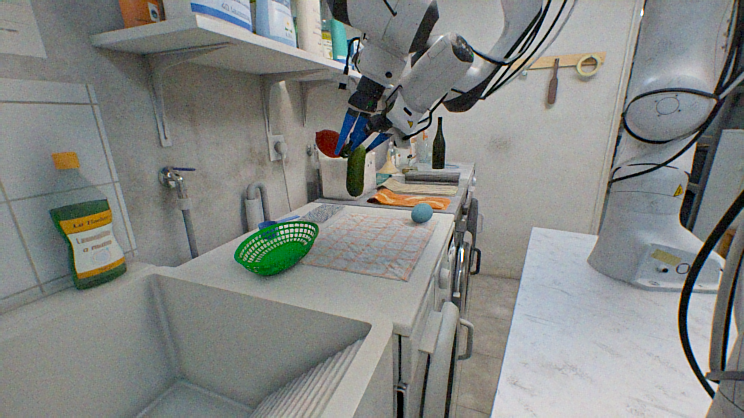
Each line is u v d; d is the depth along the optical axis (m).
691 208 2.640
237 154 0.908
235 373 0.592
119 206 0.626
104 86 0.587
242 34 0.548
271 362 0.542
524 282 0.613
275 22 0.700
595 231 2.059
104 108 0.590
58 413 0.481
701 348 0.432
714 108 0.461
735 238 0.214
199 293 0.562
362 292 0.565
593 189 1.894
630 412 0.343
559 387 0.377
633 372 0.395
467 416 1.219
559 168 1.929
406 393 0.509
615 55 1.680
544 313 0.517
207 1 0.515
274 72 0.926
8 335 0.429
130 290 0.565
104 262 0.555
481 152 2.070
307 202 1.285
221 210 0.870
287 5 0.736
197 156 0.785
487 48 1.889
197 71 0.766
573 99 1.803
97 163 0.585
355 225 0.913
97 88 0.577
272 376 0.552
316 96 1.283
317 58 0.781
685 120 0.468
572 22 1.707
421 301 0.543
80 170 0.562
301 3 0.817
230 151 0.883
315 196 1.341
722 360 0.220
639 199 0.576
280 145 1.035
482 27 1.868
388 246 0.761
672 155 0.567
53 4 0.511
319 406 0.337
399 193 1.289
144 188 0.670
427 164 2.043
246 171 0.948
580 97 1.789
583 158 1.867
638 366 0.404
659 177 0.552
